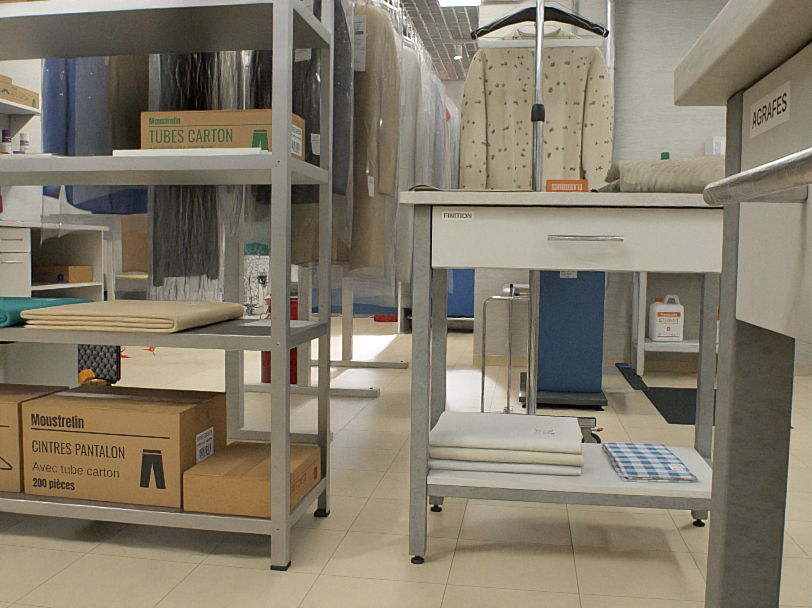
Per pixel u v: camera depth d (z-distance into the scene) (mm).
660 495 1846
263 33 2077
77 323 1927
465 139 2749
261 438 3173
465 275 7196
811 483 2648
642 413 3809
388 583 1830
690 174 1832
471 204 1857
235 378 3174
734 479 511
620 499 1861
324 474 2290
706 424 2201
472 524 2237
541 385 4054
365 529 2186
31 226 4801
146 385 4378
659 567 1934
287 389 1877
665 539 2126
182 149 1939
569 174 2706
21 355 2597
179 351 5817
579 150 2678
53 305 2173
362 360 5215
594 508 2386
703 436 2204
